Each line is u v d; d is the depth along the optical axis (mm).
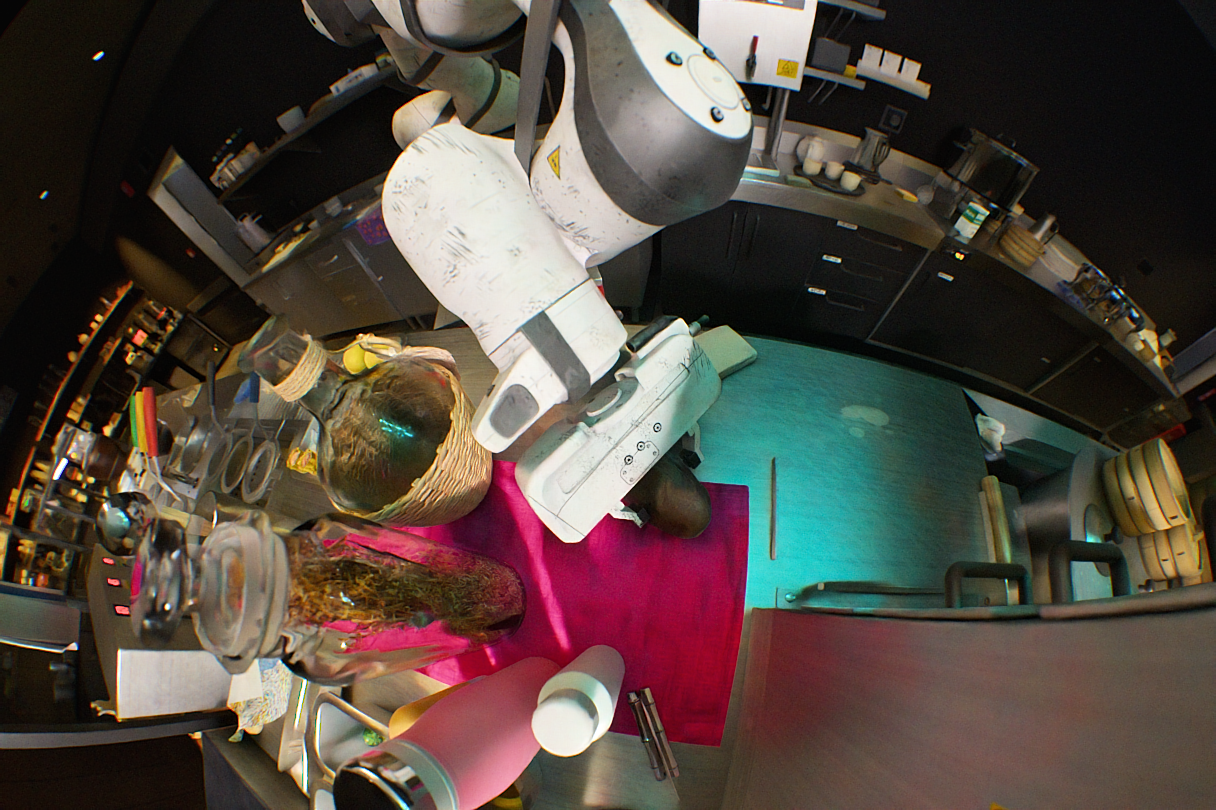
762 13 332
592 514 237
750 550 308
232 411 541
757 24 370
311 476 384
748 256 1062
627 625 290
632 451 238
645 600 297
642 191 107
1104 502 203
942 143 601
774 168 768
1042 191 483
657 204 116
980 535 283
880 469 328
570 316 157
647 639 284
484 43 98
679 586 300
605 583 306
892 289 1014
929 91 435
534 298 146
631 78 65
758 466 340
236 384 597
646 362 222
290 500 373
